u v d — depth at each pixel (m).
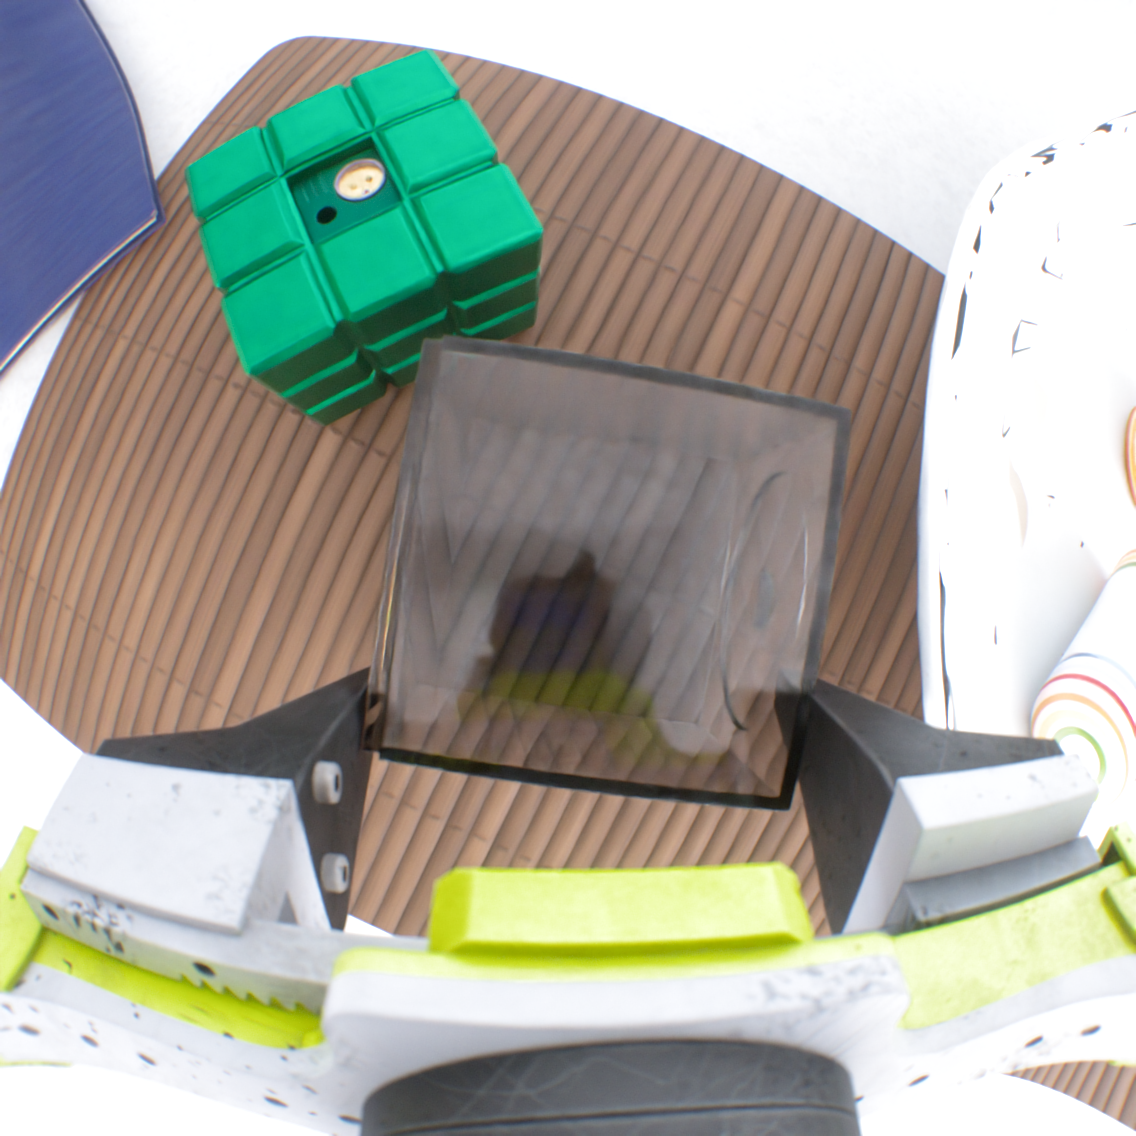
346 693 0.141
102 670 0.209
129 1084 0.215
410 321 0.162
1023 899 0.089
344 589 0.213
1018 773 0.099
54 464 0.206
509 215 0.146
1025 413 0.186
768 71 0.217
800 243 0.216
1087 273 0.188
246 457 0.210
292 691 0.212
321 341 0.148
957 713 0.162
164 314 0.207
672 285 0.215
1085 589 0.203
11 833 0.210
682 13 0.215
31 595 0.207
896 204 0.220
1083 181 0.169
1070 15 0.223
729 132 0.217
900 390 0.219
